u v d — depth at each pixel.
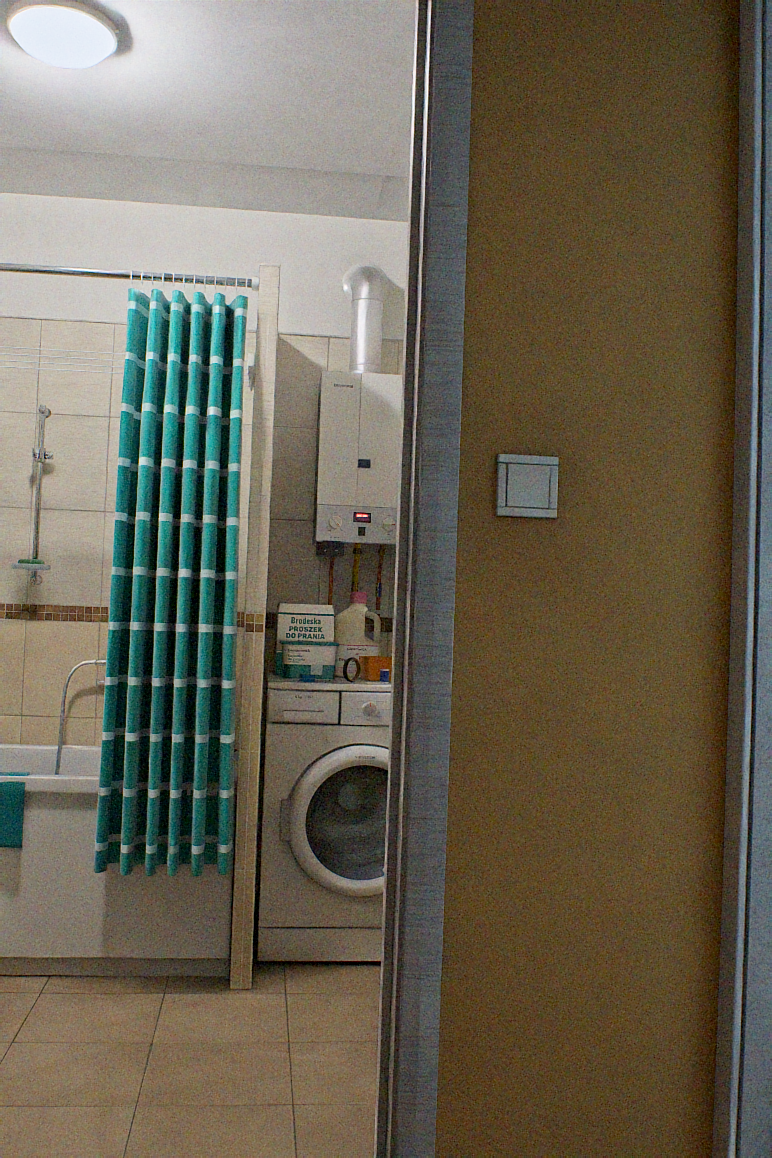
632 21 1.434
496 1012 1.366
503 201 1.404
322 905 3.144
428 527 1.366
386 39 2.602
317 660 3.279
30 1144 2.019
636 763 1.399
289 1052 2.515
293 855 3.143
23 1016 2.656
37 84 2.884
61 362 3.671
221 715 2.907
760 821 1.355
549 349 1.404
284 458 3.751
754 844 1.353
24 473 3.644
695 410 1.426
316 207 3.727
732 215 1.442
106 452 3.679
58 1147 2.013
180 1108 2.200
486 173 1.403
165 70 2.791
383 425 3.574
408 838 1.351
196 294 2.936
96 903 2.957
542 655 1.389
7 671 3.615
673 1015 1.394
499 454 1.383
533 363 1.401
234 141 3.213
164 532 2.868
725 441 1.429
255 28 2.571
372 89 2.860
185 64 2.756
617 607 1.403
